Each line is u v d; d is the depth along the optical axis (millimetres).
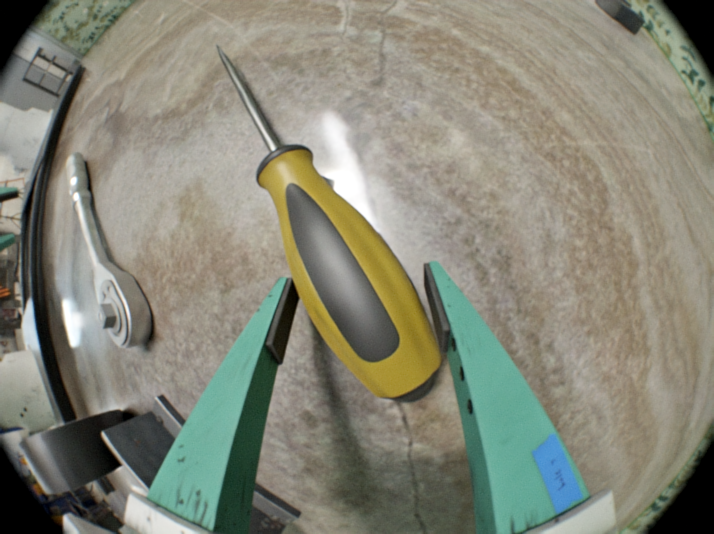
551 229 102
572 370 94
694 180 69
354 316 76
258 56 135
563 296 99
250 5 145
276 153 91
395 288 81
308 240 82
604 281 94
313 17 131
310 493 112
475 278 107
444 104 113
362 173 118
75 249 165
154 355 134
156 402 123
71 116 224
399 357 76
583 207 98
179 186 136
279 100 128
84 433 69
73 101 240
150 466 84
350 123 120
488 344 58
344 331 77
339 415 112
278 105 128
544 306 100
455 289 78
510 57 108
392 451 107
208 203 131
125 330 112
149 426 111
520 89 107
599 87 95
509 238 105
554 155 102
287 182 91
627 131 91
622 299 90
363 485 107
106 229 151
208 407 52
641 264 88
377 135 118
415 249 112
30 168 205
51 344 185
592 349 93
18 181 1348
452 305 73
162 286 134
